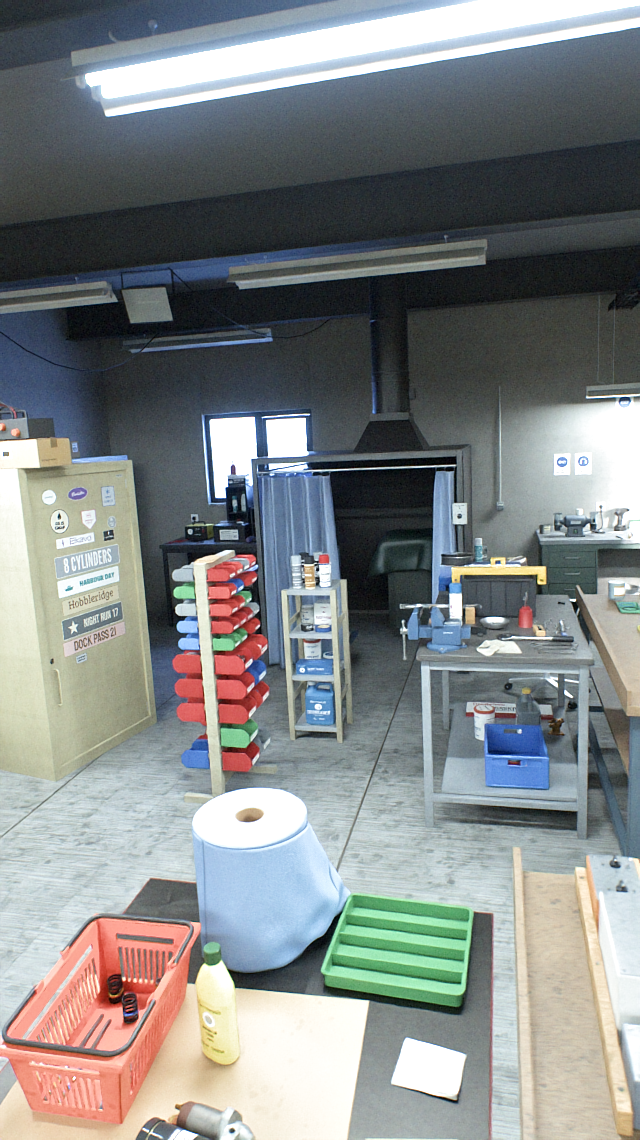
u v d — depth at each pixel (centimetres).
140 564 491.1
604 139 377.6
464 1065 131.6
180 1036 140.7
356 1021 142.2
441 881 315.5
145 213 454.4
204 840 155.5
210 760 387.4
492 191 406.6
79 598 443.7
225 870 153.4
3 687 433.0
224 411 789.0
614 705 388.0
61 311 736.9
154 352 795.2
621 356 688.6
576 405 705.6
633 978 119.1
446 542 571.9
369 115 335.2
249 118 332.1
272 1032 140.6
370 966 155.8
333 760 438.3
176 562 835.1
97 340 802.7
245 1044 138.1
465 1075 129.6
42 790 418.4
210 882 156.2
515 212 405.8
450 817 367.3
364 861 333.1
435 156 389.4
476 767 379.0
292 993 150.2
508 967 263.4
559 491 723.8
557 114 344.3
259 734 417.7
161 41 189.0
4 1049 120.7
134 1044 120.7
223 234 445.6
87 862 343.4
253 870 152.7
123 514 477.2
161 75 197.0
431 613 345.0
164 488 821.8
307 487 581.4
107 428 821.9
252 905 153.9
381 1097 126.1
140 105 207.2
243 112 325.7
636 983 119.1
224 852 152.6
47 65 277.6
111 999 149.0
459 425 734.5
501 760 353.9
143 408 810.1
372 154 382.2
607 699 396.9
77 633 443.1
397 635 696.2
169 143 355.3
